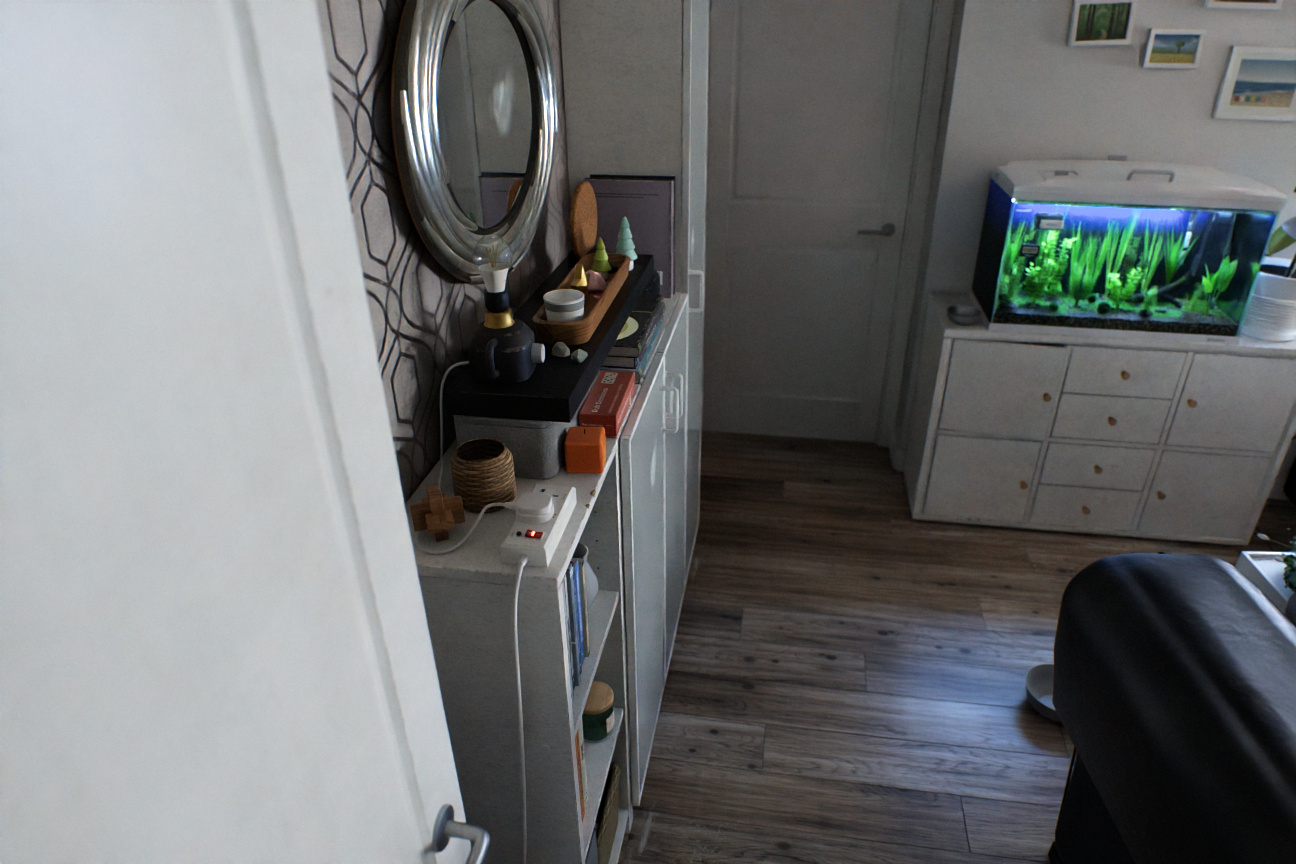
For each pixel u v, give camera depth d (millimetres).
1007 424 2770
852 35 2827
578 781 1427
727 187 3152
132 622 455
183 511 490
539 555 1102
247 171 525
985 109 2687
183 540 492
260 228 543
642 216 1986
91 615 425
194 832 516
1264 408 2605
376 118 1087
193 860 517
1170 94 2567
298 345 608
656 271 1992
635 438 1504
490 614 1139
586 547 1484
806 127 2999
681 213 2032
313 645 646
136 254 438
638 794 1888
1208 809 1042
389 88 1115
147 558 463
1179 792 1096
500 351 1249
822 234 3176
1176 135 2620
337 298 643
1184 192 2347
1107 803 1383
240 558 548
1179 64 2504
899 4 2757
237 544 544
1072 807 1686
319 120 598
